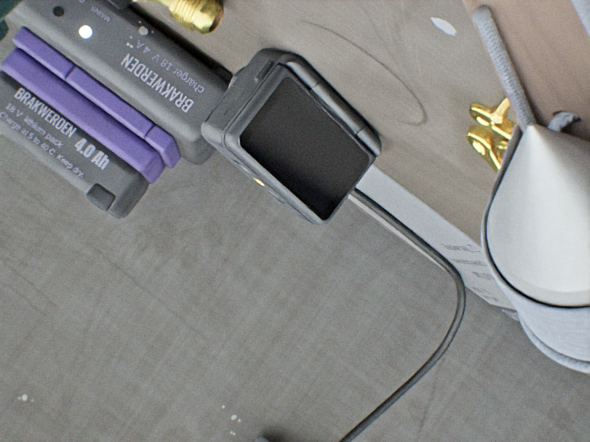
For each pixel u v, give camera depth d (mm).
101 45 508
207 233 700
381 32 299
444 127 347
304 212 409
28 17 509
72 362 687
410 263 704
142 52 508
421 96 332
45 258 693
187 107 508
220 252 699
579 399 700
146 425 686
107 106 520
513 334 703
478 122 307
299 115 393
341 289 700
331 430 691
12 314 689
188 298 695
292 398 692
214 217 701
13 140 522
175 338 692
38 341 688
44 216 696
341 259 702
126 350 690
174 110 508
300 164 400
